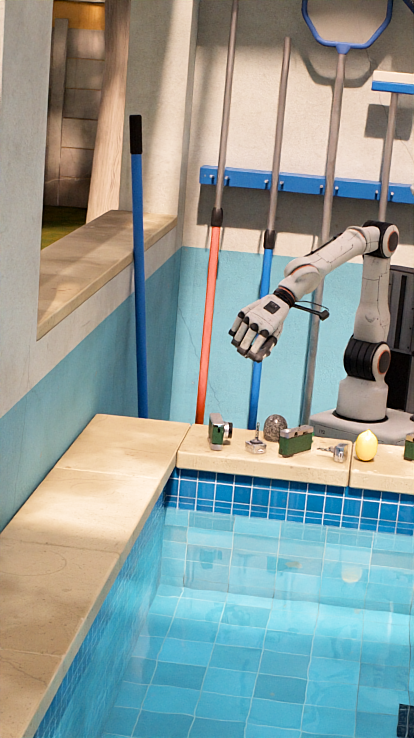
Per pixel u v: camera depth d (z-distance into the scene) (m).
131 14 5.125
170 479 3.885
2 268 2.918
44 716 2.555
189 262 5.590
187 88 5.216
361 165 5.379
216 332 5.664
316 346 5.437
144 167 5.298
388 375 4.563
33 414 3.361
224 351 5.684
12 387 3.126
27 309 3.176
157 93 5.204
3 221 2.879
